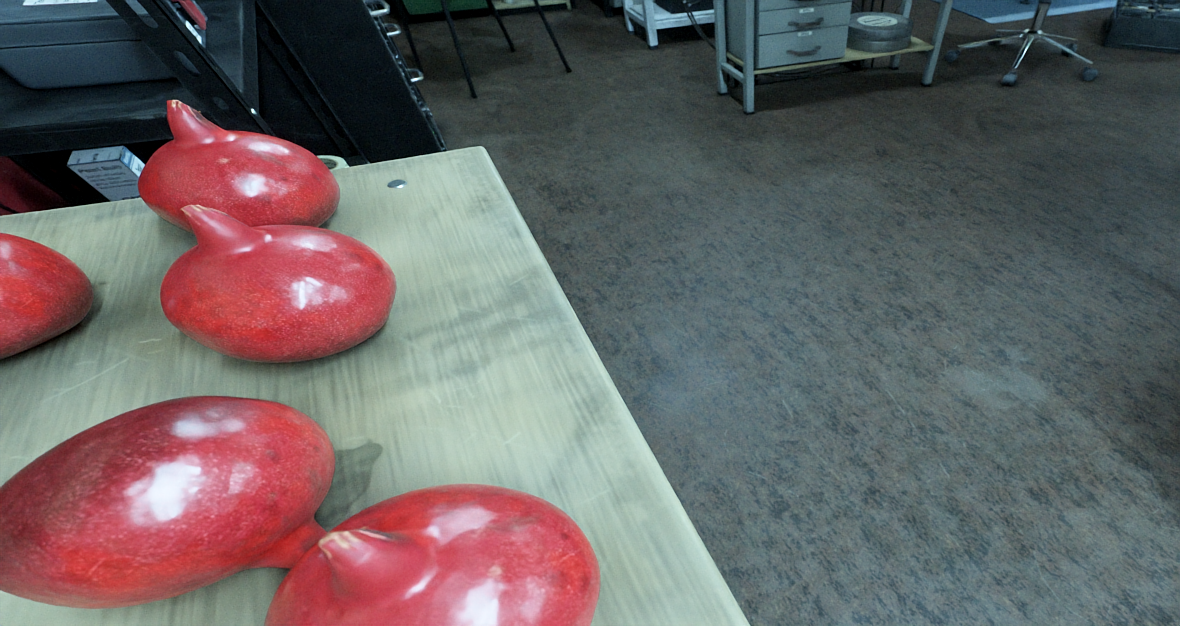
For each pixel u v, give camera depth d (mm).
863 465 1247
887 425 1321
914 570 1087
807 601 1045
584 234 1820
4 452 282
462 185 458
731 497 1190
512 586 177
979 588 1065
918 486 1212
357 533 159
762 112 2450
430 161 484
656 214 1902
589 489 272
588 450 287
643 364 1441
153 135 633
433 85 2612
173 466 190
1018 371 1440
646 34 2916
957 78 2740
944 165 2154
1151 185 2076
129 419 200
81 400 305
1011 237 1838
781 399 1370
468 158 488
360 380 316
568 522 210
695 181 2050
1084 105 2546
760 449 1272
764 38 2179
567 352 333
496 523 190
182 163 344
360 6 1085
